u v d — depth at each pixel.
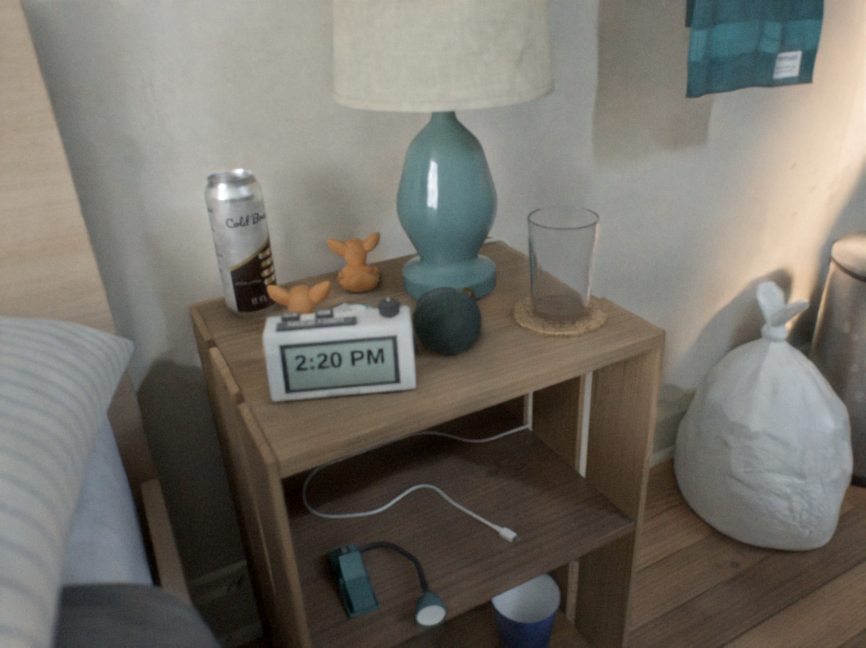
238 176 0.720
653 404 0.746
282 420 0.590
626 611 0.891
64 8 0.668
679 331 1.303
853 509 1.246
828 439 1.082
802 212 1.338
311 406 0.607
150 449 0.834
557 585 0.946
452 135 0.720
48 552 0.314
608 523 0.824
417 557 0.790
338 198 0.877
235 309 0.761
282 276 0.883
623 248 1.149
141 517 0.854
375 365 0.604
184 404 0.888
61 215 0.689
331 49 0.801
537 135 0.981
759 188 1.251
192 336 0.857
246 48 0.758
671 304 1.262
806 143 1.264
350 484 0.908
